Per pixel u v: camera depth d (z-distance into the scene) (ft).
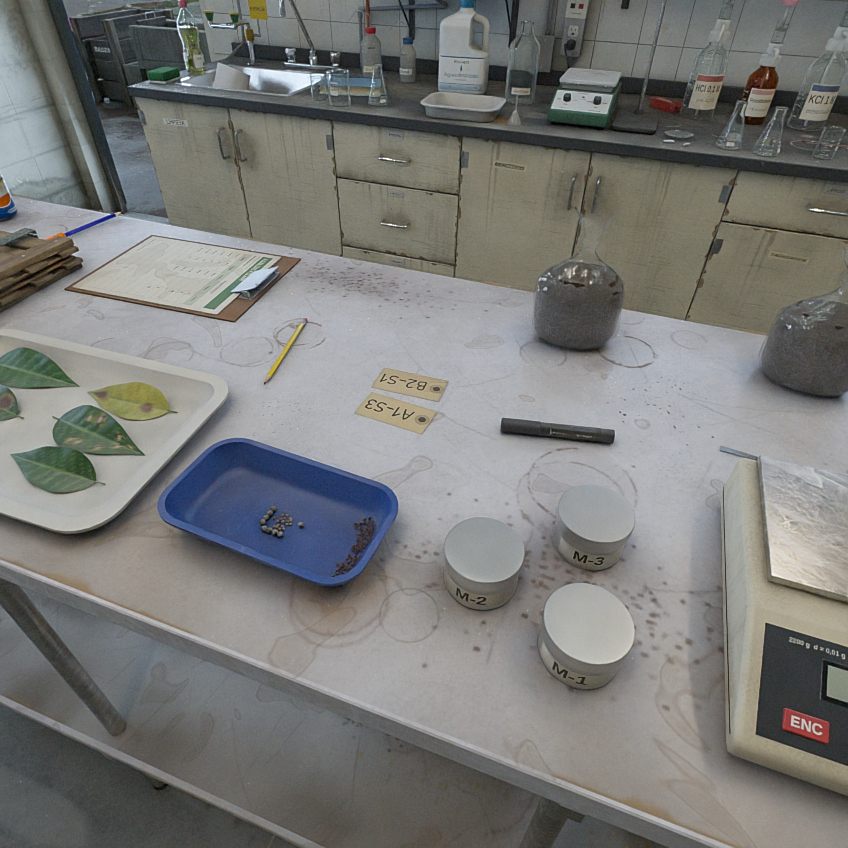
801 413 2.485
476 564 1.692
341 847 2.985
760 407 2.511
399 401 2.498
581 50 6.916
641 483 2.162
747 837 1.333
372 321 2.988
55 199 10.449
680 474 2.200
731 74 6.567
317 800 3.141
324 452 2.259
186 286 3.203
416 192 6.457
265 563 1.743
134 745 3.332
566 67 7.028
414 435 2.341
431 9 7.191
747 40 6.338
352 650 1.655
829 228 5.300
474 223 6.445
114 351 2.750
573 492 1.909
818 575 1.552
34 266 3.086
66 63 9.775
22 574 1.838
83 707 3.488
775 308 5.894
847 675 1.418
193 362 2.693
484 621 1.729
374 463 2.218
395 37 7.524
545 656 1.598
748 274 5.784
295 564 1.854
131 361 2.568
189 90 6.721
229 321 2.962
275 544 1.911
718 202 5.483
